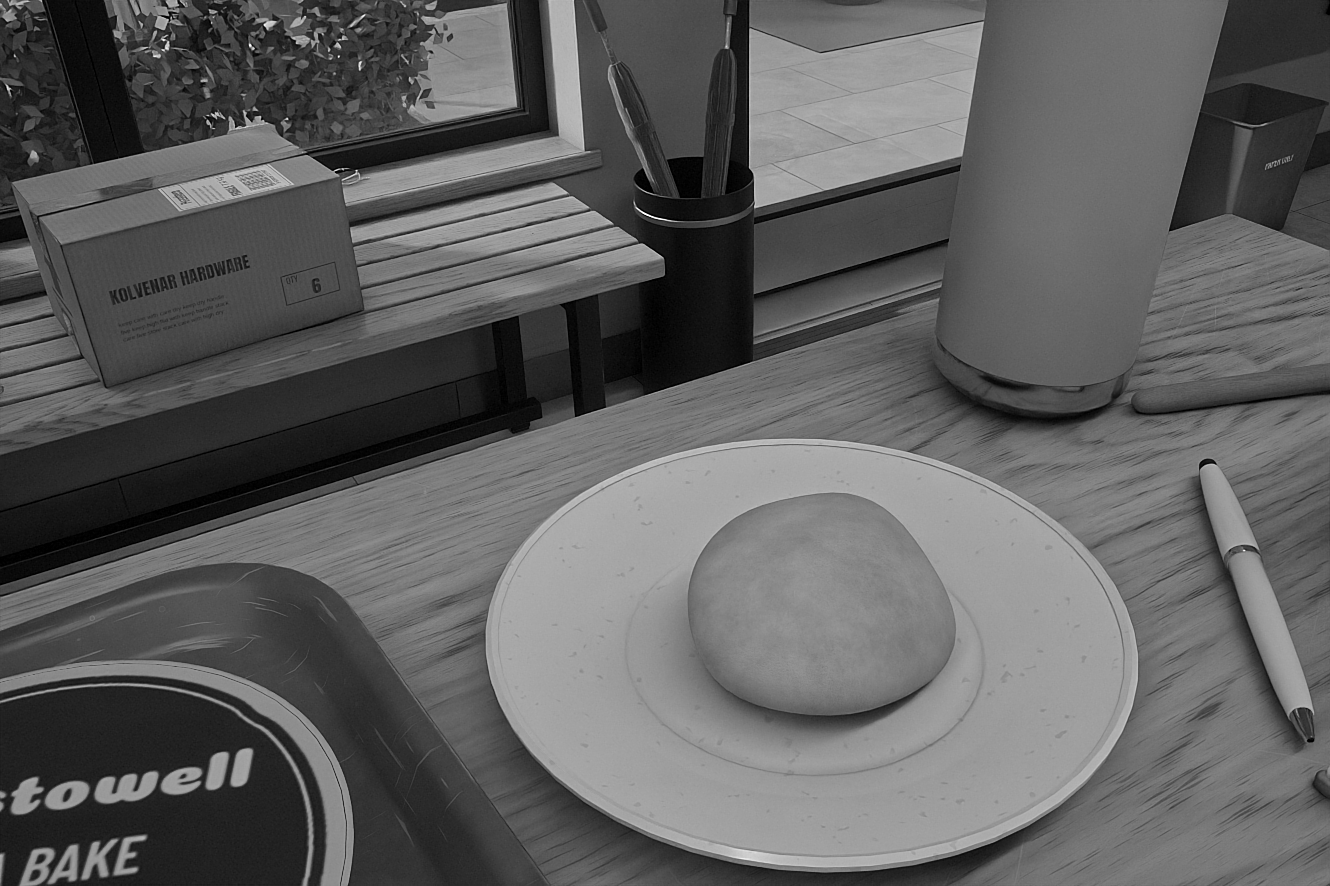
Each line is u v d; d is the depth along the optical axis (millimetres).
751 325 2253
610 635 380
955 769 326
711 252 2103
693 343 2192
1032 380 472
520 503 455
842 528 359
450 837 307
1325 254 615
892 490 429
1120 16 400
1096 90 413
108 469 2039
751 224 2145
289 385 2132
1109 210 434
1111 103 414
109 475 2045
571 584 393
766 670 333
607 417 505
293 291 1679
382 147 2173
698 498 431
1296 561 411
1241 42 2963
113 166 1712
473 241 1954
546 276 1831
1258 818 322
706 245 2094
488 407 2354
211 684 296
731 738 345
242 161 1706
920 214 2893
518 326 2213
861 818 309
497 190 2161
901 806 313
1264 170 2818
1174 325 556
